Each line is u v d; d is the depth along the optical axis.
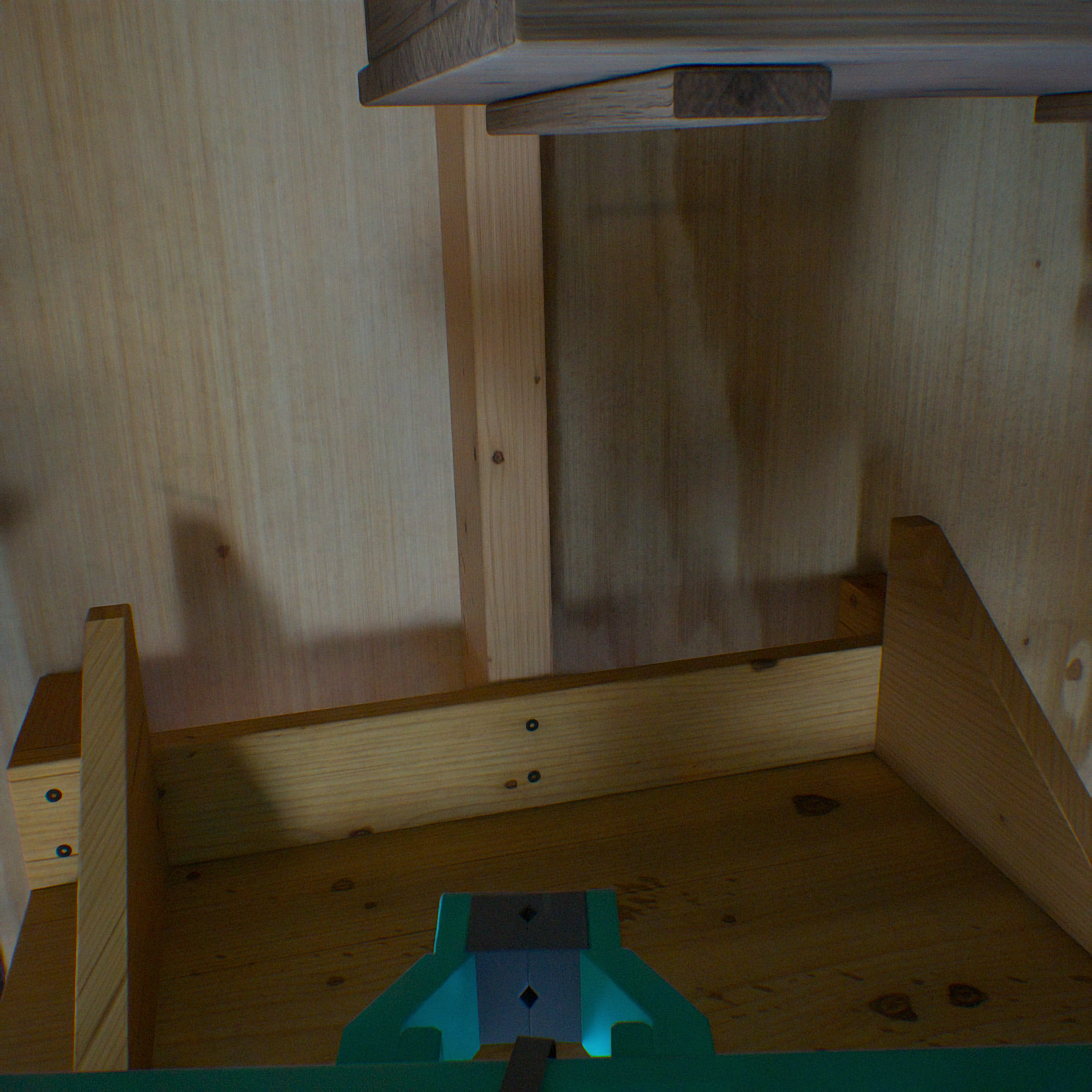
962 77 0.304
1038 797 0.543
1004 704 0.562
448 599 0.711
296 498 0.668
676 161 0.666
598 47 0.185
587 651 0.748
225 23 0.585
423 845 0.614
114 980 0.432
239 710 0.698
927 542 0.624
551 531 0.716
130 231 0.602
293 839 0.612
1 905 0.696
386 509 0.684
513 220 0.566
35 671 0.659
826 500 0.760
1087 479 0.809
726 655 0.665
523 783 0.638
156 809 0.568
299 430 0.656
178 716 0.689
